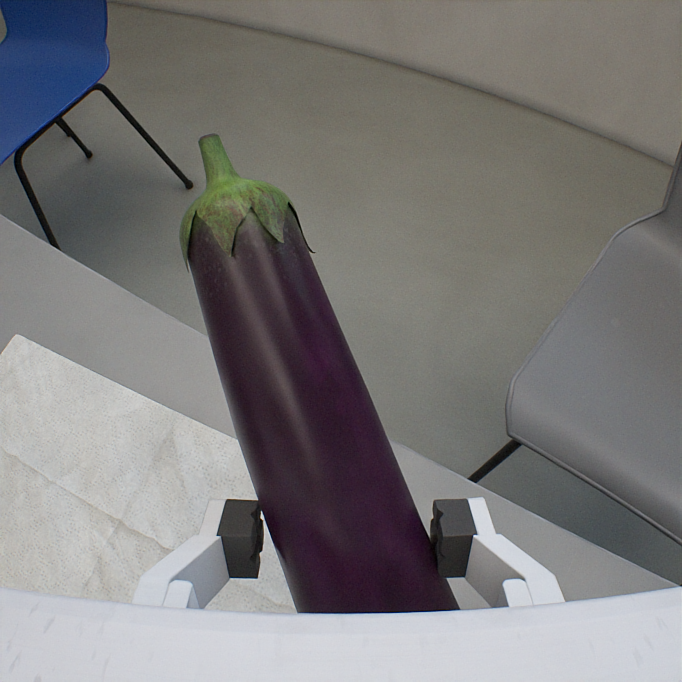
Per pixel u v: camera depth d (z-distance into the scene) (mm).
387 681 89
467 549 138
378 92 1686
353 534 130
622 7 1221
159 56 1874
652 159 1522
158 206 1433
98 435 319
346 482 131
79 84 997
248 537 135
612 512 987
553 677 88
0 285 385
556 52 1437
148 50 1907
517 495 1013
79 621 96
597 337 657
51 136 1641
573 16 1318
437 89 1694
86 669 86
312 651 95
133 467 308
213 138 135
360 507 131
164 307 1255
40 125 905
